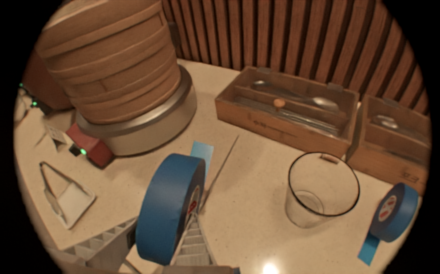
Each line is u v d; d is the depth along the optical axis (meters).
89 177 0.376
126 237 0.104
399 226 0.189
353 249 0.241
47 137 0.486
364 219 0.266
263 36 0.471
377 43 0.334
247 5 0.434
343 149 0.302
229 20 0.505
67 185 0.367
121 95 0.307
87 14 0.209
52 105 0.510
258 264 0.247
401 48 0.317
